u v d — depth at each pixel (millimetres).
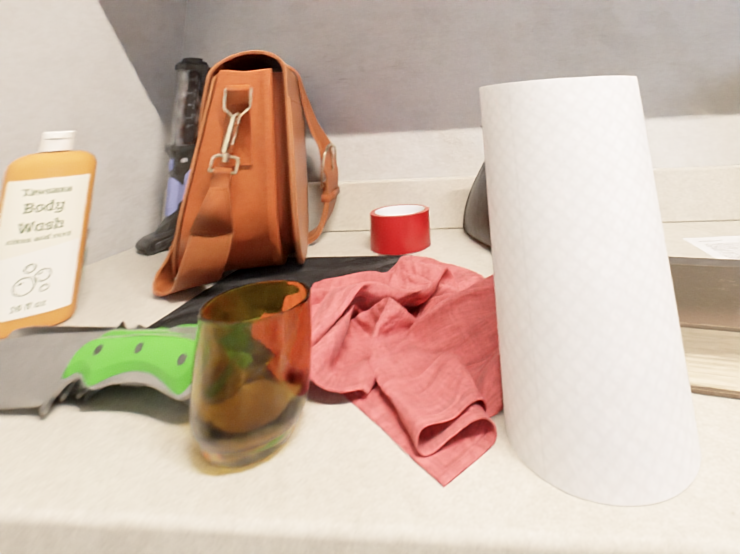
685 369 268
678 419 248
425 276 486
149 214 853
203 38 985
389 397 316
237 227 566
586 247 263
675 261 452
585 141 278
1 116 609
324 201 778
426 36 921
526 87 298
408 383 333
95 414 331
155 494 255
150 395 351
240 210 567
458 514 231
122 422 320
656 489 232
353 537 226
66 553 240
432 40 917
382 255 670
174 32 965
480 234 684
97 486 263
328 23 957
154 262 702
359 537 225
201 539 233
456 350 387
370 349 367
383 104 896
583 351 251
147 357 333
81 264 520
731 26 849
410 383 333
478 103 873
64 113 699
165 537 236
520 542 217
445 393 312
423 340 395
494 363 333
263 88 597
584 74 861
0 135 605
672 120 819
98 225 742
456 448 275
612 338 250
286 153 600
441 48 911
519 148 293
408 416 289
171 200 793
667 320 264
